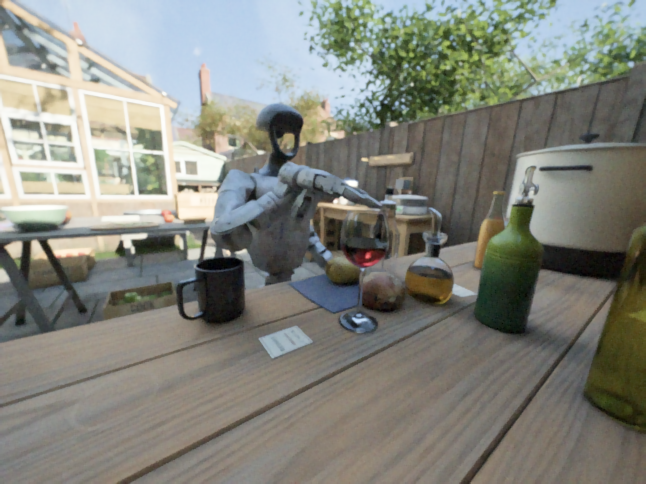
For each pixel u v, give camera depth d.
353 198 0.384
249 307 0.495
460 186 2.299
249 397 0.290
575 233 0.744
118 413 0.265
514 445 0.248
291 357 0.358
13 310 1.680
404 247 2.171
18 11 2.799
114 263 3.193
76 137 3.228
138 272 2.921
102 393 0.289
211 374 0.322
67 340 0.379
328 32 2.851
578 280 0.726
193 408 0.274
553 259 0.792
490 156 2.079
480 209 2.179
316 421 0.264
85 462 0.220
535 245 0.411
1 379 0.305
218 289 0.417
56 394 0.286
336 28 2.587
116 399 0.282
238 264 0.481
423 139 2.557
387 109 3.550
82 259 2.806
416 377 0.330
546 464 0.233
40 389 0.292
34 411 0.266
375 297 0.496
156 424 0.255
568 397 0.310
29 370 0.319
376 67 2.824
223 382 0.310
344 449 0.237
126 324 0.424
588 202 0.718
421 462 0.229
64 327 1.825
